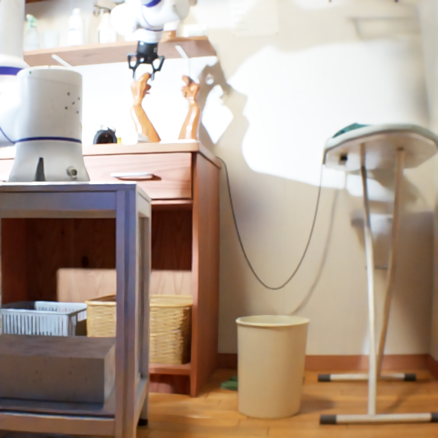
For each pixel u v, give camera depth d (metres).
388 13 2.234
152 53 2.191
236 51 2.433
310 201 2.327
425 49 2.133
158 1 1.876
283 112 2.368
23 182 1.422
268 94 2.389
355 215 2.269
